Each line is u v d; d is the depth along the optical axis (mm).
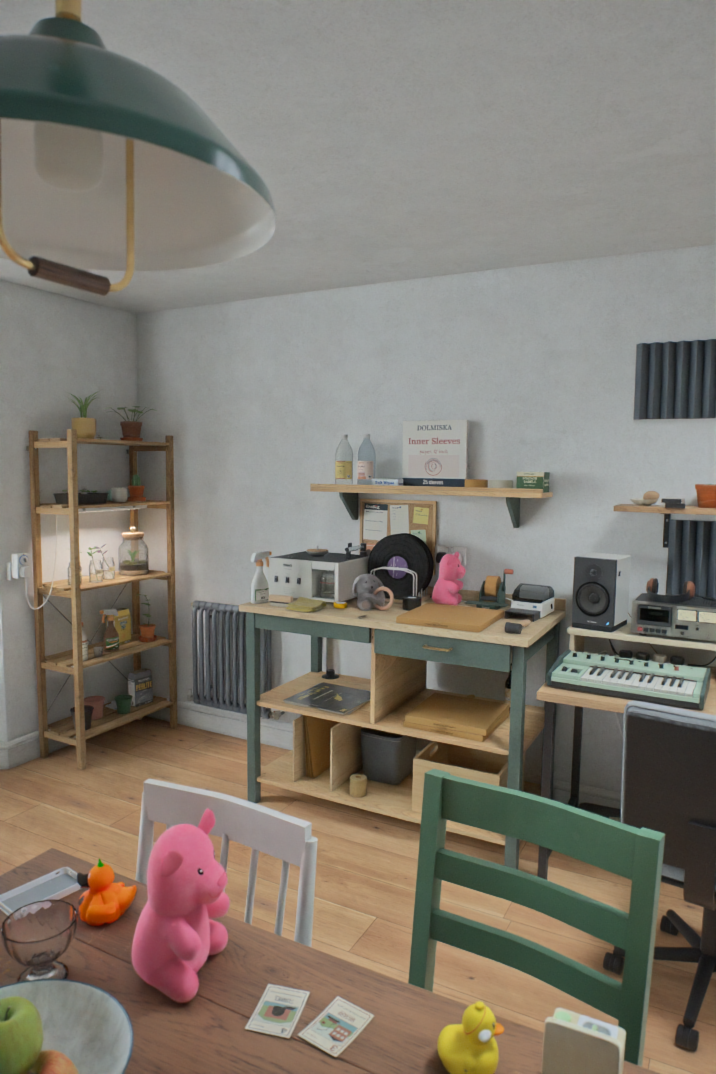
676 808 1789
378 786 3093
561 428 3014
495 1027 870
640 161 1976
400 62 1508
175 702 4067
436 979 2075
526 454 3092
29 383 3490
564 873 2638
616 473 2924
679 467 2810
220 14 1347
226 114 1743
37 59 499
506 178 2116
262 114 1743
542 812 1171
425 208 2375
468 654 2617
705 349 2717
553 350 3003
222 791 3289
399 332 3325
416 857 2745
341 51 1469
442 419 3260
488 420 3159
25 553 3437
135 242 822
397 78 1572
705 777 1735
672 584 2819
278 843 1257
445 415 3252
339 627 2892
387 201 2317
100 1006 886
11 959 1069
